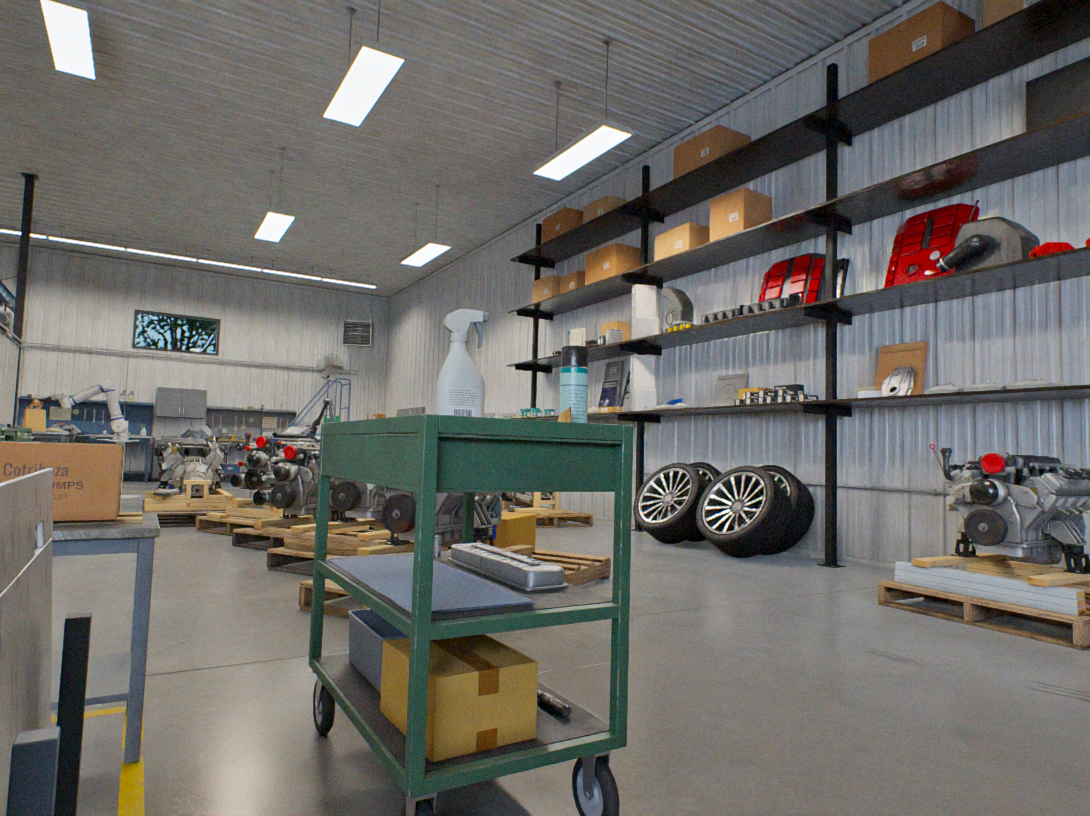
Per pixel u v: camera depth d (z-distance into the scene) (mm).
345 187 9744
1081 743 2066
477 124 7739
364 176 9309
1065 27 4274
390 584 1626
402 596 1497
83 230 12145
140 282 14080
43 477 1247
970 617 3532
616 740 1481
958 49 4528
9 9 5931
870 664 2798
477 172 9074
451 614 1360
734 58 6314
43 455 1742
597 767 1486
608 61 6410
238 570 4438
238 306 15011
